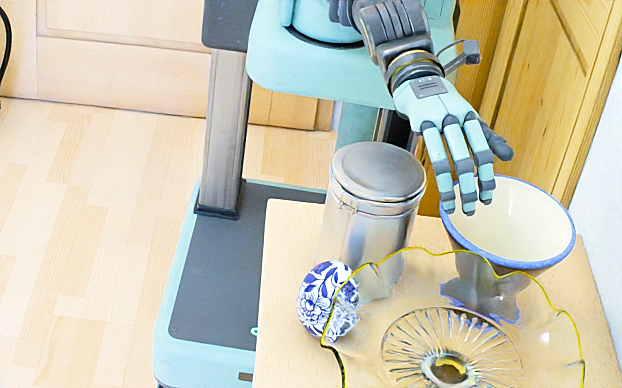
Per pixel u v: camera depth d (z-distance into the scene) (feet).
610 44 3.602
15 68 8.784
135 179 8.263
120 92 8.945
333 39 4.885
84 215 7.787
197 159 8.615
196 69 8.783
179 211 7.997
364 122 8.270
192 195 6.838
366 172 3.202
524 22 6.395
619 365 3.274
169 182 8.293
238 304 5.994
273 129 9.160
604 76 3.673
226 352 5.661
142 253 7.519
